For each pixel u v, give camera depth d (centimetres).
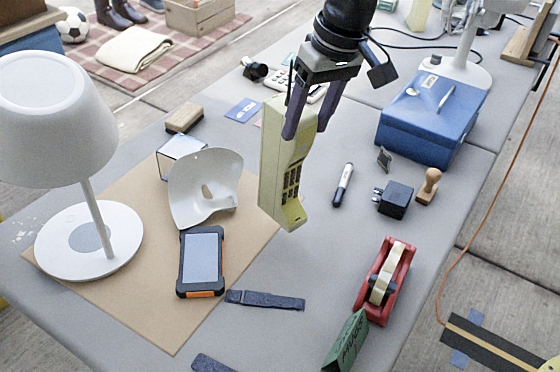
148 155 104.0
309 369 70.0
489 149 111.9
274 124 68.3
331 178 101.2
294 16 334.1
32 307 75.4
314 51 55.0
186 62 279.9
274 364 70.3
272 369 69.8
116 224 86.7
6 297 77.6
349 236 89.4
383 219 93.1
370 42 149.0
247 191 97.1
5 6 207.8
